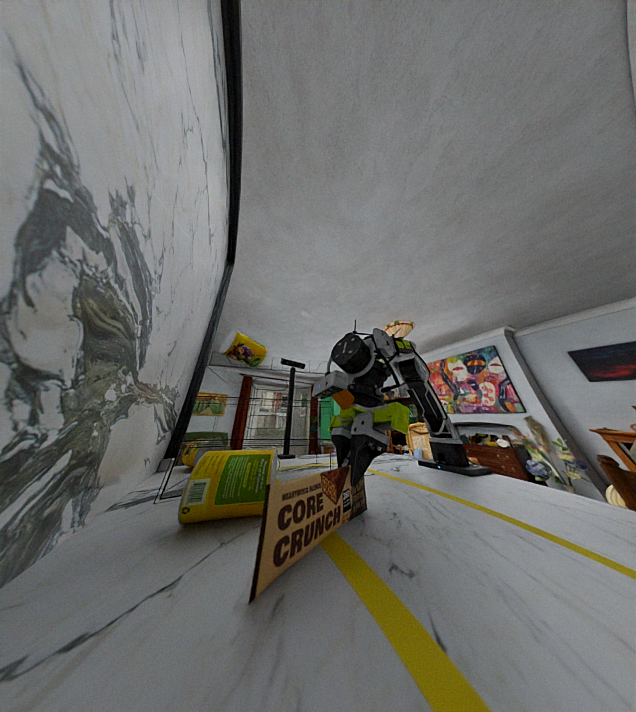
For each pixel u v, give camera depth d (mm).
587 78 1088
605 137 1258
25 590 191
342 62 963
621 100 1164
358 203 1397
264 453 271
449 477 491
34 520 195
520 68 1027
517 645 136
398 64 973
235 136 556
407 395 4159
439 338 3377
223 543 200
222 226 621
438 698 108
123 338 216
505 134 1173
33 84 129
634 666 146
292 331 3197
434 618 138
